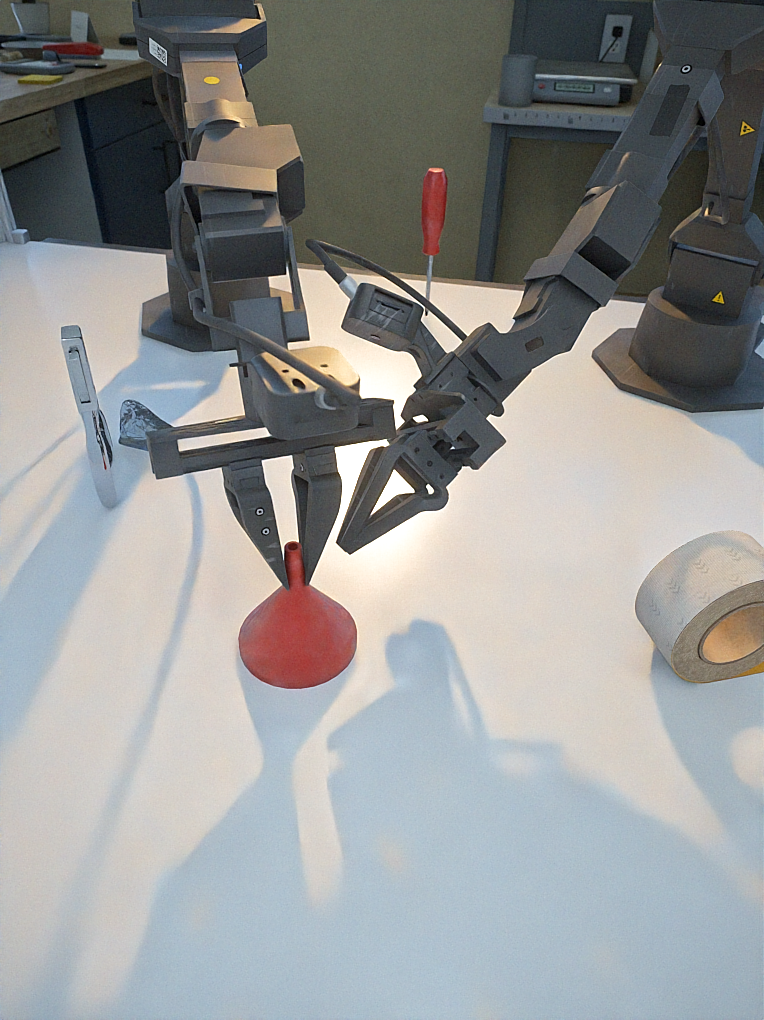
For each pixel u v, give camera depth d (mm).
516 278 2747
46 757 444
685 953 367
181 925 371
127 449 713
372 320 476
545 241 2648
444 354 509
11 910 374
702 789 440
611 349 903
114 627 529
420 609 553
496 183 1883
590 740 465
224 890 385
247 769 442
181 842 405
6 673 494
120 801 423
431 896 386
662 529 638
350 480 683
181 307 910
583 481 692
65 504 642
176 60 556
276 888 387
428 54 2366
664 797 435
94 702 477
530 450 733
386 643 525
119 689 486
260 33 576
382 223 2715
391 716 475
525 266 2714
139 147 2176
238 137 458
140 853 400
